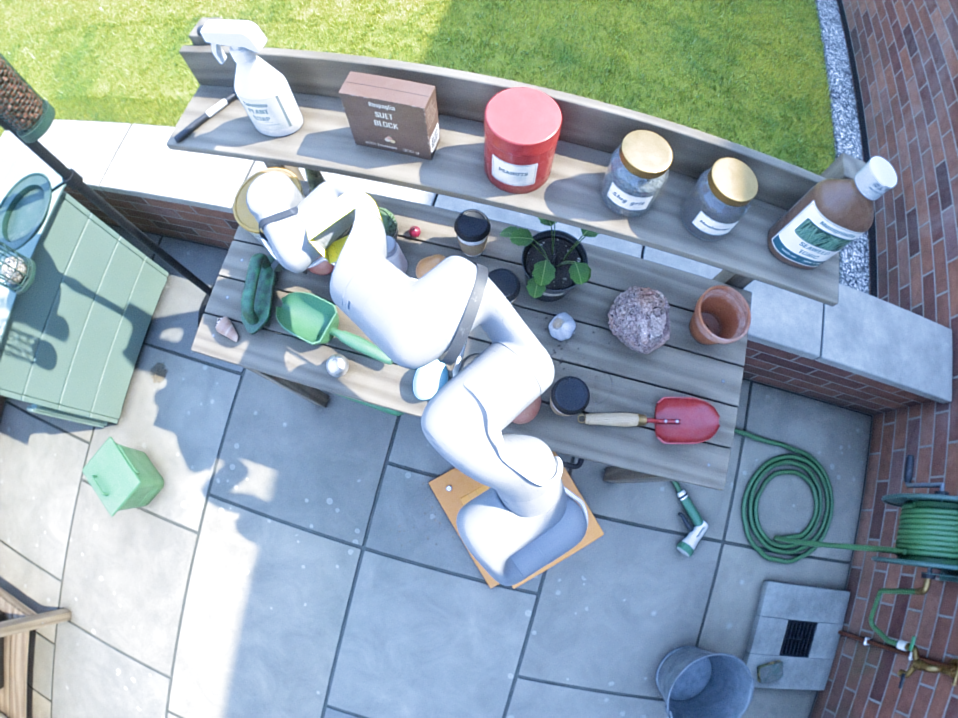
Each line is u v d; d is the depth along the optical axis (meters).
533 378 0.617
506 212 1.472
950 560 0.997
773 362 1.635
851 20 2.340
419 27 2.294
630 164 0.623
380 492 1.745
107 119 2.173
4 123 0.652
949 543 1.003
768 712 1.591
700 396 1.013
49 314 1.272
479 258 1.058
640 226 0.725
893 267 1.880
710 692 1.559
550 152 0.655
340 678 1.595
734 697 1.446
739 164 0.630
